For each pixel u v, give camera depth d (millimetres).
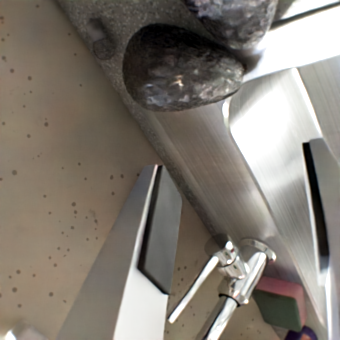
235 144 329
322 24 201
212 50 232
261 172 353
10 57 302
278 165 375
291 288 420
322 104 423
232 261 368
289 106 398
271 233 387
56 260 323
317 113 436
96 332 62
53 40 336
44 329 304
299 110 414
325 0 191
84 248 347
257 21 189
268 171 362
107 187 373
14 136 303
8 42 300
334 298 54
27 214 307
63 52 344
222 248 358
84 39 348
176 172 417
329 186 67
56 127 335
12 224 296
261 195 355
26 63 314
